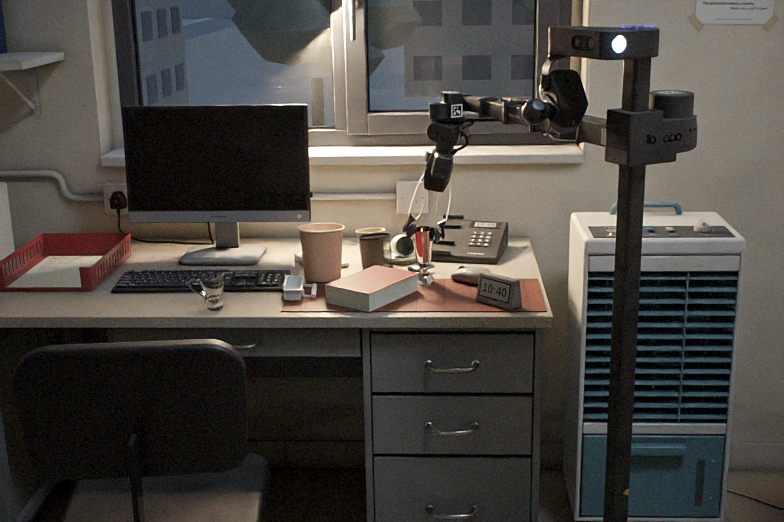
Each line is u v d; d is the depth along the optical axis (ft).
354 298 7.928
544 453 10.612
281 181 9.172
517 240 9.873
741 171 9.742
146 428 6.074
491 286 7.958
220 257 9.308
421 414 8.114
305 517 9.805
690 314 8.625
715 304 9.243
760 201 9.812
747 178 9.758
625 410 6.672
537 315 7.772
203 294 8.405
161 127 9.131
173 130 9.131
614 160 6.239
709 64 9.484
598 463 9.023
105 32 10.065
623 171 6.276
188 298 8.310
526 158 9.721
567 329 9.662
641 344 8.778
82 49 9.715
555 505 9.945
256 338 7.993
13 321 7.952
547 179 9.850
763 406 10.385
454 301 8.091
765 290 10.051
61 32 9.681
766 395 10.351
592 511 9.154
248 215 9.244
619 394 6.627
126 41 10.066
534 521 8.327
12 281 8.798
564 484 10.341
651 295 8.998
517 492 8.262
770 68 9.468
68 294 8.464
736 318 8.609
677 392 8.855
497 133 10.086
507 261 9.186
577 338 8.928
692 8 9.355
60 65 9.767
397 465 8.246
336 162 9.817
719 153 9.705
